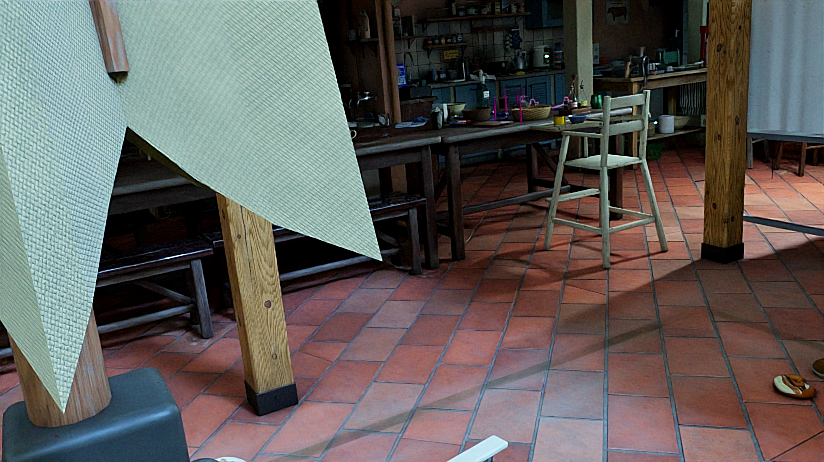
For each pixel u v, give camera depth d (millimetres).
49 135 220
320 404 2674
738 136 3685
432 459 2252
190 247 3370
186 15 295
